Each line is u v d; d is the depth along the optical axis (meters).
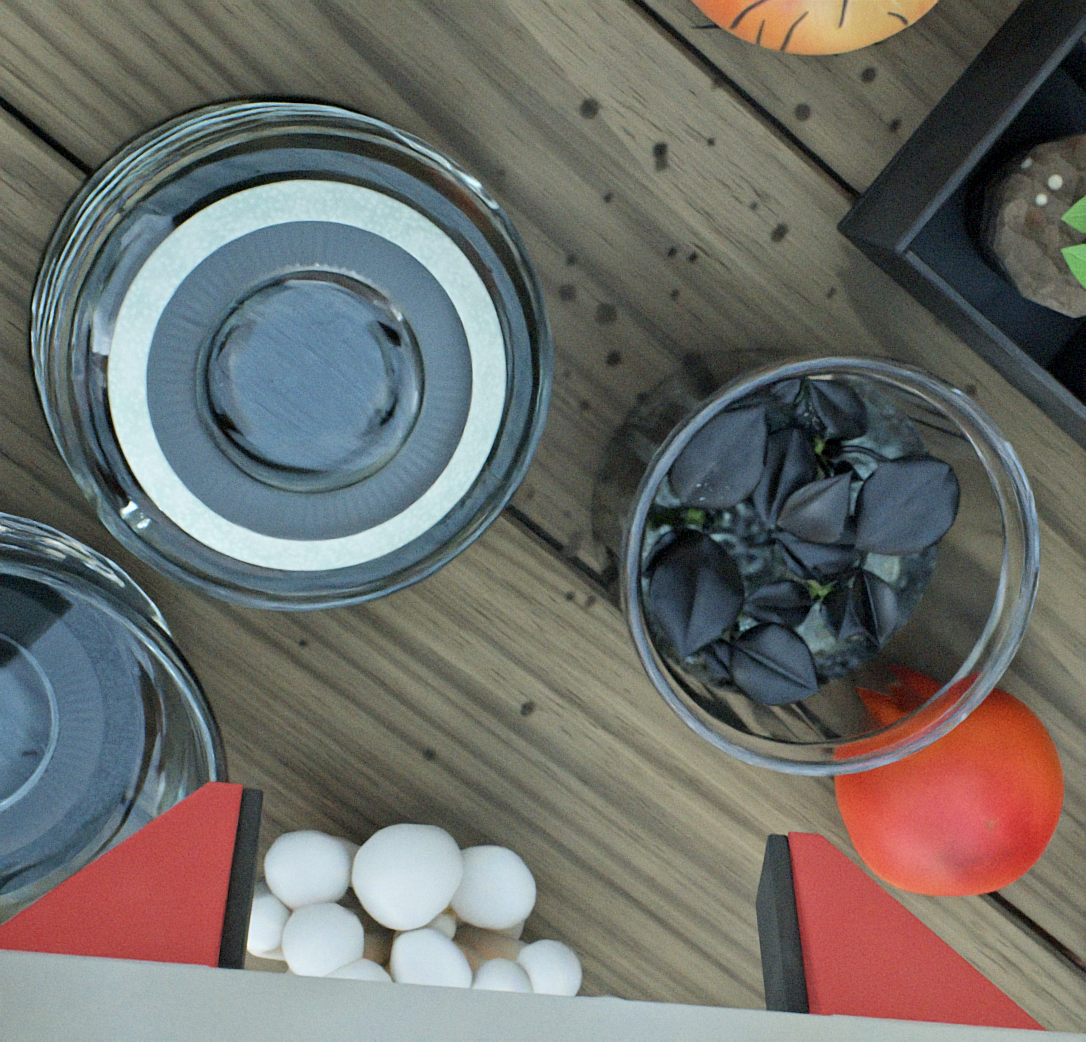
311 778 0.766
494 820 0.782
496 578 0.766
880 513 0.735
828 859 0.301
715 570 0.731
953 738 0.763
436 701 0.770
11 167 0.711
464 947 0.738
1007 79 0.742
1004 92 0.738
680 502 0.731
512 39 0.738
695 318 0.766
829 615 0.748
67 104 0.713
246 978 0.242
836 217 0.770
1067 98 0.777
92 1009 0.236
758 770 0.798
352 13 0.726
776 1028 0.247
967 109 0.750
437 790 0.776
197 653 0.750
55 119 0.713
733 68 0.755
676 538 0.736
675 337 0.766
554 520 0.769
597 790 0.787
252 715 0.758
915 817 0.762
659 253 0.760
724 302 0.767
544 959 0.718
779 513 0.731
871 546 0.738
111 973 0.240
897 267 0.752
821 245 0.771
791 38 0.704
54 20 0.708
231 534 0.674
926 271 0.733
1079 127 0.779
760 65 0.757
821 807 0.805
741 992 0.812
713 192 0.760
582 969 0.798
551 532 0.771
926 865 0.767
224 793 0.295
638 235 0.757
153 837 0.286
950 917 0.823
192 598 0.747
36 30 0.707
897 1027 0.250
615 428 0.767
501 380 0.686
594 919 0.796
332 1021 0.239
